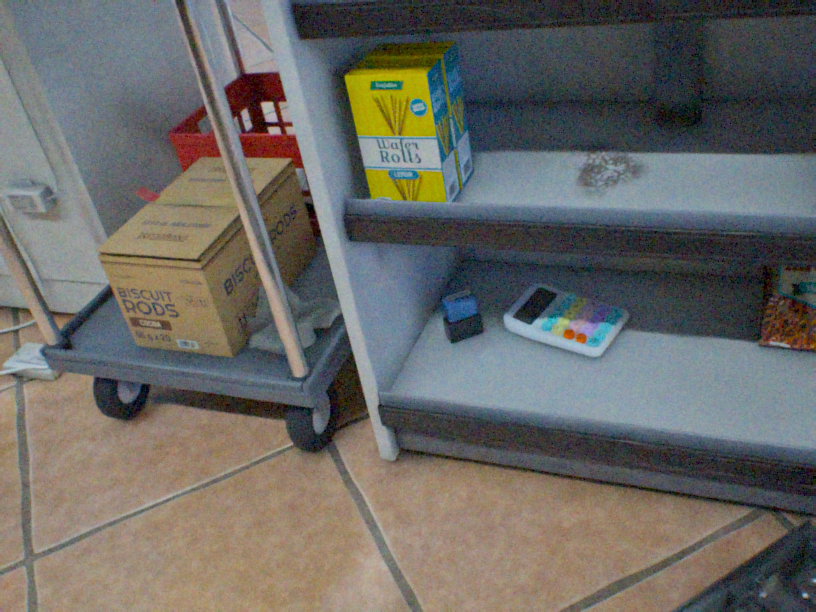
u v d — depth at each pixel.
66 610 1.119
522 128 1.121
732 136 1.004
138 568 1.155
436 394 1.140
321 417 1.251
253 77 1.656
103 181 1.496
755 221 0.828
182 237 1.183
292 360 1.120
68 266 1.608
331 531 1.149
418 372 1.184
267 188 1.275
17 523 1.266
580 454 1.043
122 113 1.527
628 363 1.124
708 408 1.034
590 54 1.120
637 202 0.921
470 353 1.198
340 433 1.303
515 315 1.210
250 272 1.249
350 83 0.923
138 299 1.227
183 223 1.217
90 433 1.408
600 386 1.098
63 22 1.386
